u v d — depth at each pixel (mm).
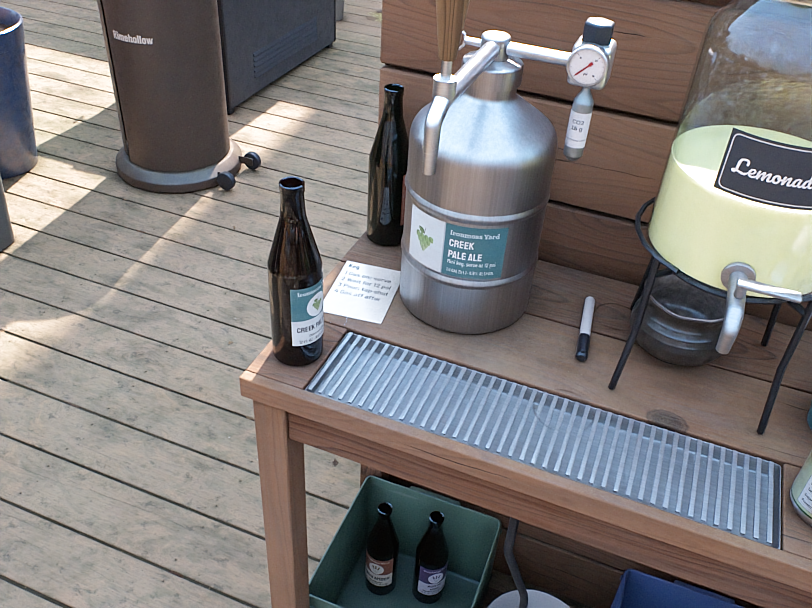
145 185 2748
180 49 2507
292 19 3571
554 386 903
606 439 873
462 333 965
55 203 2669
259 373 892
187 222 2621
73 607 1500
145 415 1908
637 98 940
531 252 930
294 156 3047
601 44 774
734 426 868
